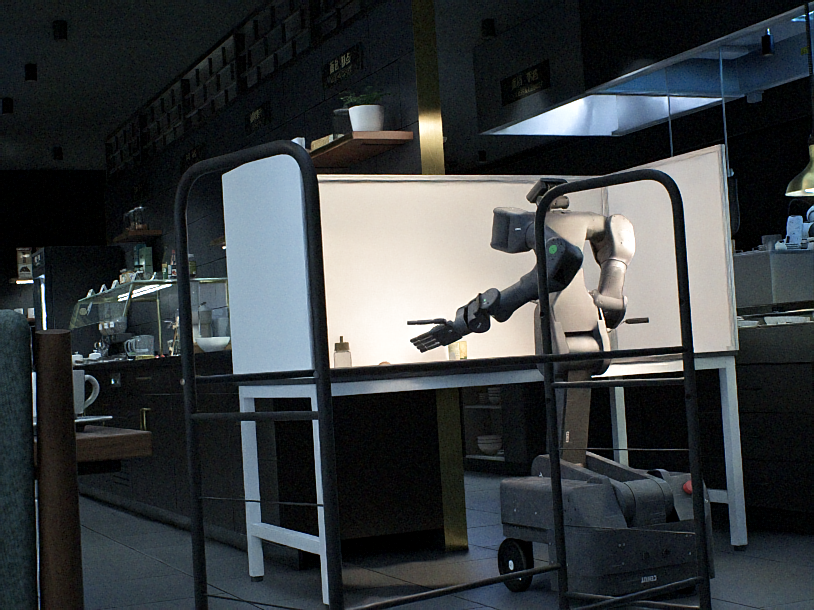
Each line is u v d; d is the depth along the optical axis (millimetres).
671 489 4338
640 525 4227
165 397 6942
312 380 4448
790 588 4333
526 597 4458
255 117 7650
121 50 8456
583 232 4653
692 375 3419
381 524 5506
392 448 5546
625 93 7837
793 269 6810
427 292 5570
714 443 5901
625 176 3554
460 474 5662
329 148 5873
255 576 5130
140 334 10536
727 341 5250
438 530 5679
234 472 5873
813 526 5438
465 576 4963
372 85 6131
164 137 9801
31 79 8647
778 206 10237
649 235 5686
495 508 7084
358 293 5438
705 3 6692
